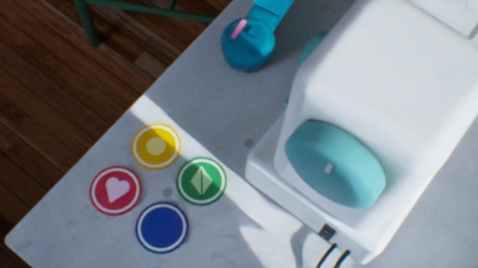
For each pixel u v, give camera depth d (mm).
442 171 692
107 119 1512
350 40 418
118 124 697
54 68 1564
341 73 407
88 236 643
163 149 685
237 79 729
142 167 677
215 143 693
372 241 576
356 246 592
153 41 1611
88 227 647
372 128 397
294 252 646
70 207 655
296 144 421
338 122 411
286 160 533
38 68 1562
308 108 422
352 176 401
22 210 1408
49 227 645
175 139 691
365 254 593
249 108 714
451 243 658
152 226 648
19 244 636
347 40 418
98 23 1626
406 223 665
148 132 693
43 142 1479
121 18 1636
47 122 1501
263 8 726
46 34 1605
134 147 684
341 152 399
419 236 660
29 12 1630
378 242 576
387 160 405
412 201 597
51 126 1498
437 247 656
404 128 393
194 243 645
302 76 413
